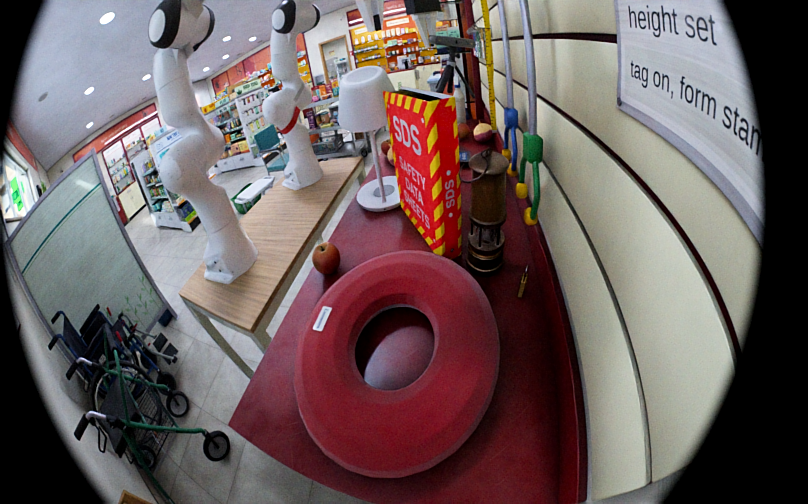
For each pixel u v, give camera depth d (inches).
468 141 42.31
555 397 9.27
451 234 19.68
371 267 18.22
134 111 192.78
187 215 114.54
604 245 6.97
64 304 17.94
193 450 26.99
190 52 17.23
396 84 208.60
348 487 8.06
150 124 222.17
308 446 10.17
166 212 121.28
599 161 7.33
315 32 274.01
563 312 11.40
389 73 205.14
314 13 29.98
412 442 8.20
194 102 18.93
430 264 17.23
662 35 2.15
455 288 14.94
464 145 41.11
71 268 23.44
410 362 14.21
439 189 17.57
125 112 178.16
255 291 22.69
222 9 119.80
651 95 3.36
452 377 10.38
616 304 5.76
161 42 12.26
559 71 10.14
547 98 12.72
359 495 7.64
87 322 23.57
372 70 24.96
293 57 32.99
